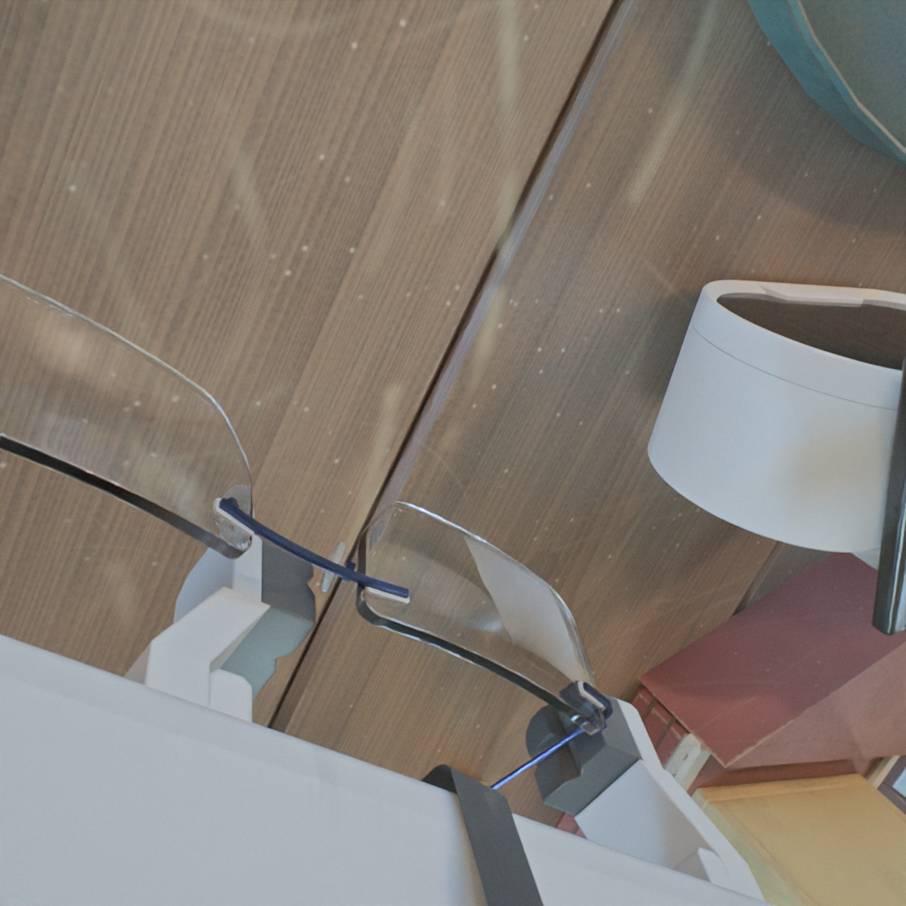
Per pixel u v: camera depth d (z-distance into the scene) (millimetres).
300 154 199
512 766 354
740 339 234
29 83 168
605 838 166
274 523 243
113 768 83
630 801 164
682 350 262
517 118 222
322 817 94
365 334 229
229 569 132
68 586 221
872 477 232
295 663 271
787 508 237
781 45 242
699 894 127
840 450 228
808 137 273
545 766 170
